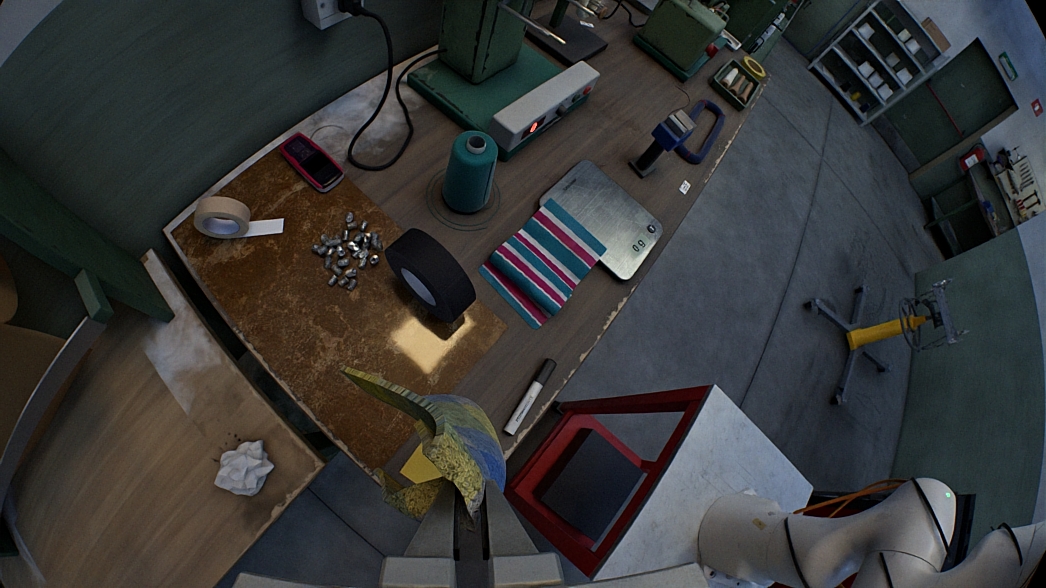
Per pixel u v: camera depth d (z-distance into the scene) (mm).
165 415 427
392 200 604
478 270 602
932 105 2729
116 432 390
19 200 178
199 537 386
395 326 540
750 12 1045
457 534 111
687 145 837
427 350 541
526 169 689
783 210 2237
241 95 464
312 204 565
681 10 772
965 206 2567
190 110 403
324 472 1171
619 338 1611
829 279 2168
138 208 422
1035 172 1681
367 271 555
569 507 1038
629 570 493
